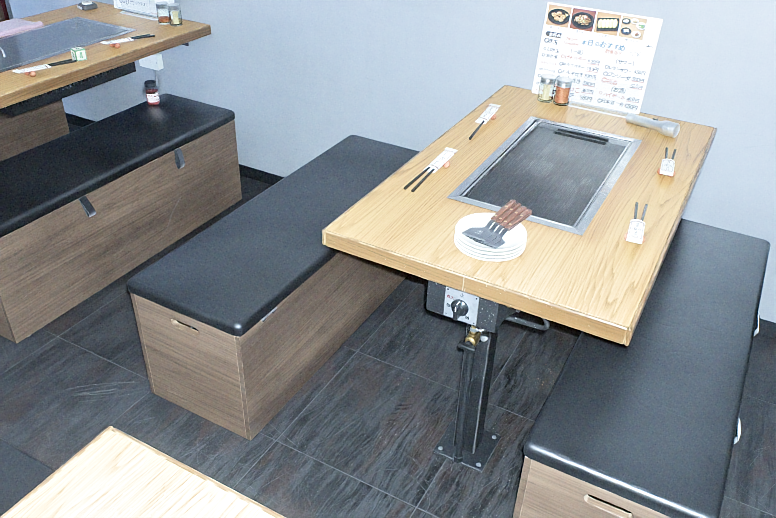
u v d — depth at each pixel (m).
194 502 1.013
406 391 2.205
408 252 1.578
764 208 2.289
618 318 1.399
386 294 2.591
